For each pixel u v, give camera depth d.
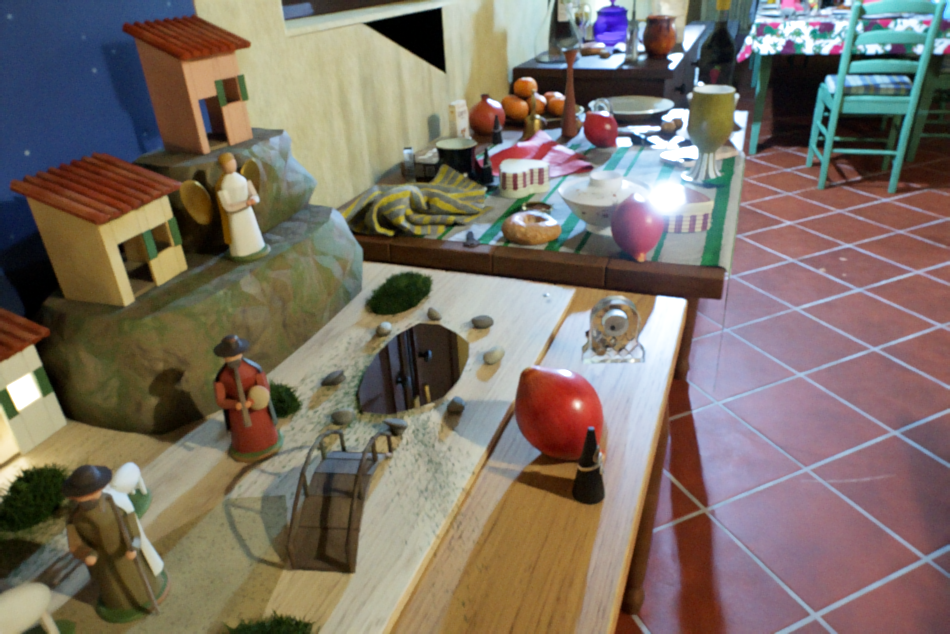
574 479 0.537
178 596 0.438
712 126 1.128
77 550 0.402
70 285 0.609
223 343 0.520
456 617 0.430
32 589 0.394
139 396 0.575
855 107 3.235
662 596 1.323
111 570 0.414
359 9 1.375
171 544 0.480
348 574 0.449
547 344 0.713
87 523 0.396
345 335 0.738
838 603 1.292
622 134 1.516
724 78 1.449
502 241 0.988
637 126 1.589
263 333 0.676
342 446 0.552
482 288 0.826
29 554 0.479
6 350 0.541
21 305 0.651
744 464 1.646
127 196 0.585
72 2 0.658
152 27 0.685
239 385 0.526
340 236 0.787
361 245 1.029
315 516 0.465
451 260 0.982
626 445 0.570
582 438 0.526
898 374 1.951
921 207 3.127
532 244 0.965
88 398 0.596
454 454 0.553
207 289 0.624
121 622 0.422
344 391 0.641
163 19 0.706
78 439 0.595
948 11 3.215
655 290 0.886
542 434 0.526
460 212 1.076
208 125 0.846
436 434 0.577
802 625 1.254
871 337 2.138
